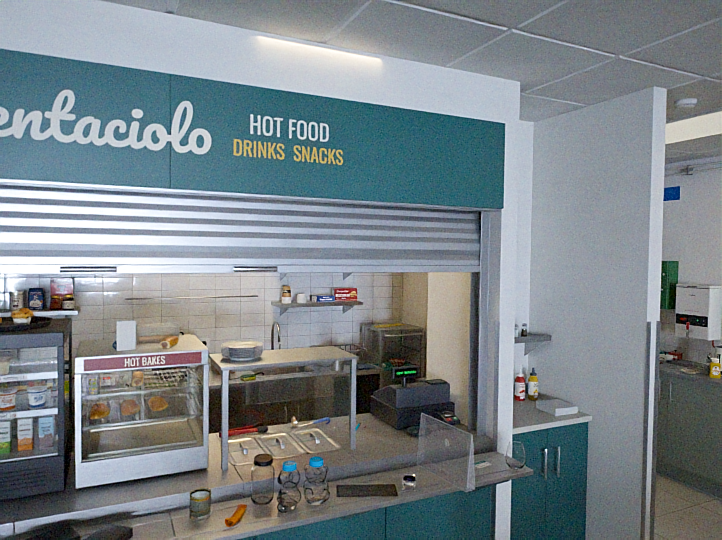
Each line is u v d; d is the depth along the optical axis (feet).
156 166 6.286
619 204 9.369
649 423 9.010
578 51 7.345
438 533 8.398
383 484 7.387
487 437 8.823
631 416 9.163
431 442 8.555
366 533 7.844
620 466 9.363
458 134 8.110
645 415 8.945
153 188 6.338
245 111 6.712
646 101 8.894
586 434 9.947
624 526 9.293
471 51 7.454
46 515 6.050
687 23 6.426
